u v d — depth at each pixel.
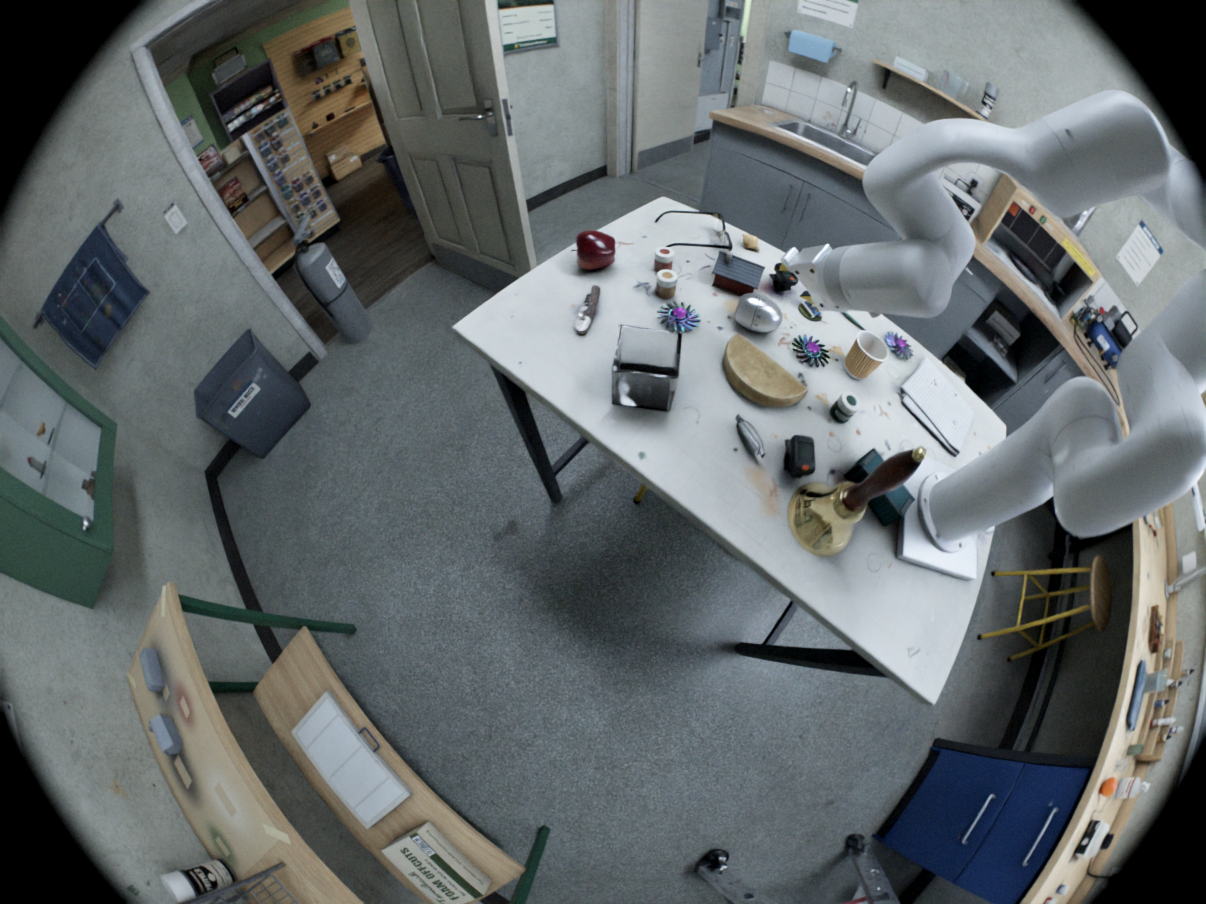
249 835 0.216
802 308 0.590
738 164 1.390
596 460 1.460
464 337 0.570
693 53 1.797
